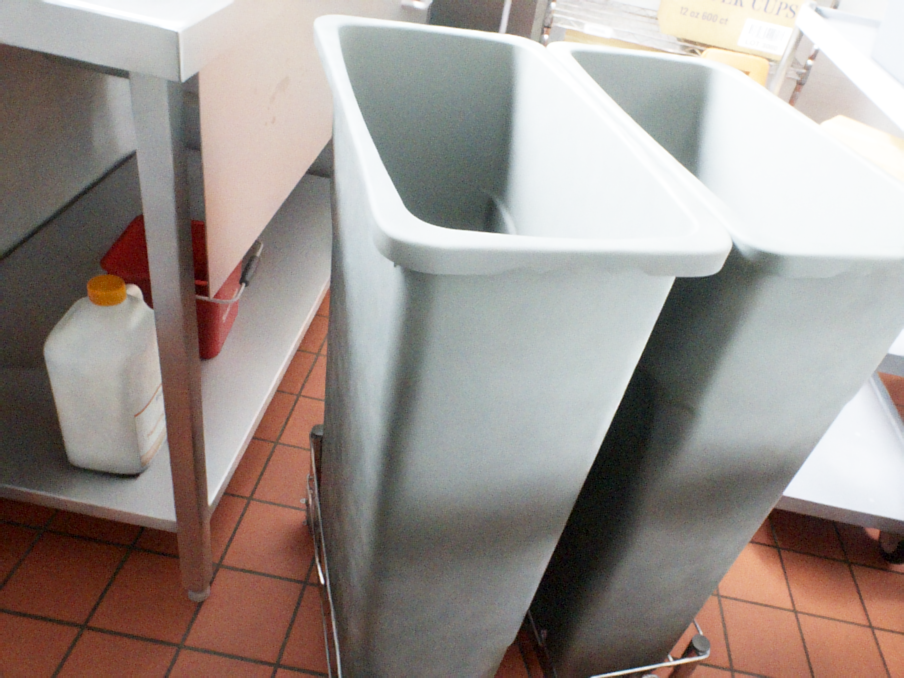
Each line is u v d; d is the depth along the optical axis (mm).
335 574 1006
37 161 1552
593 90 799
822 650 1335
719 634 1322
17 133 1470
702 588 952
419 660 877
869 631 1388
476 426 625
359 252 664
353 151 588
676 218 604
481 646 898
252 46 833
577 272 517
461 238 486
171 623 1153
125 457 1086
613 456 832
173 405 928
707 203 610
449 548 736
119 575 1200
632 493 803
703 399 695
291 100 1022
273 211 1048
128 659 1098
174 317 843
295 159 1104
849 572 1495
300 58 1023
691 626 1324
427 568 752
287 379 1640
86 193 1765
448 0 2827
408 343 562
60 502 1070
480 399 604
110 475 1108
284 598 1222
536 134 879
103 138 1788
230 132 822
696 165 1039
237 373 1333
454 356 569
